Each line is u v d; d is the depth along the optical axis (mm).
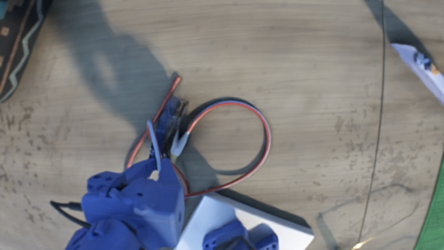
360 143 350
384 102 331
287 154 359
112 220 163
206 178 375
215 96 341
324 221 389
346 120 342
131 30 322
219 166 369
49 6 304
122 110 353
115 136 364
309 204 381
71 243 165
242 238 303
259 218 370
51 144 375
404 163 356
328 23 307
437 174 359
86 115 358
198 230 381
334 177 366
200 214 372
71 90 348
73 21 320
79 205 205
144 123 356
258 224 373
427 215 380
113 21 319
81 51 332
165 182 220
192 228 380
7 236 455
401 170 359
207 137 358
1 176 404
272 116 345
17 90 352
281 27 313
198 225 378
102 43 328
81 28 322
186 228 383
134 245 143
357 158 356
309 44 317
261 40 319
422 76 284
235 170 369
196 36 321
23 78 346
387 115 336
